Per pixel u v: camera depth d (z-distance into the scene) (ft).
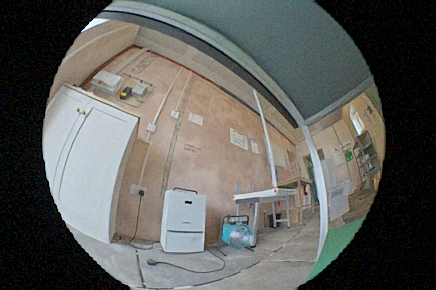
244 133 7.132
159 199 3.017
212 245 2.661
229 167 5.236
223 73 7.084
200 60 6.315
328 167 3.349
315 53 0.750
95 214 1.158
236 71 1.109
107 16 0.332
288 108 1.423
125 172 2.732
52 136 0.823
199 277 0.937
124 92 3.339
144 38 4.565
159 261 1.223
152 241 2.158
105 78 2.780
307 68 0.954
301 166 12.384
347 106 5.733
